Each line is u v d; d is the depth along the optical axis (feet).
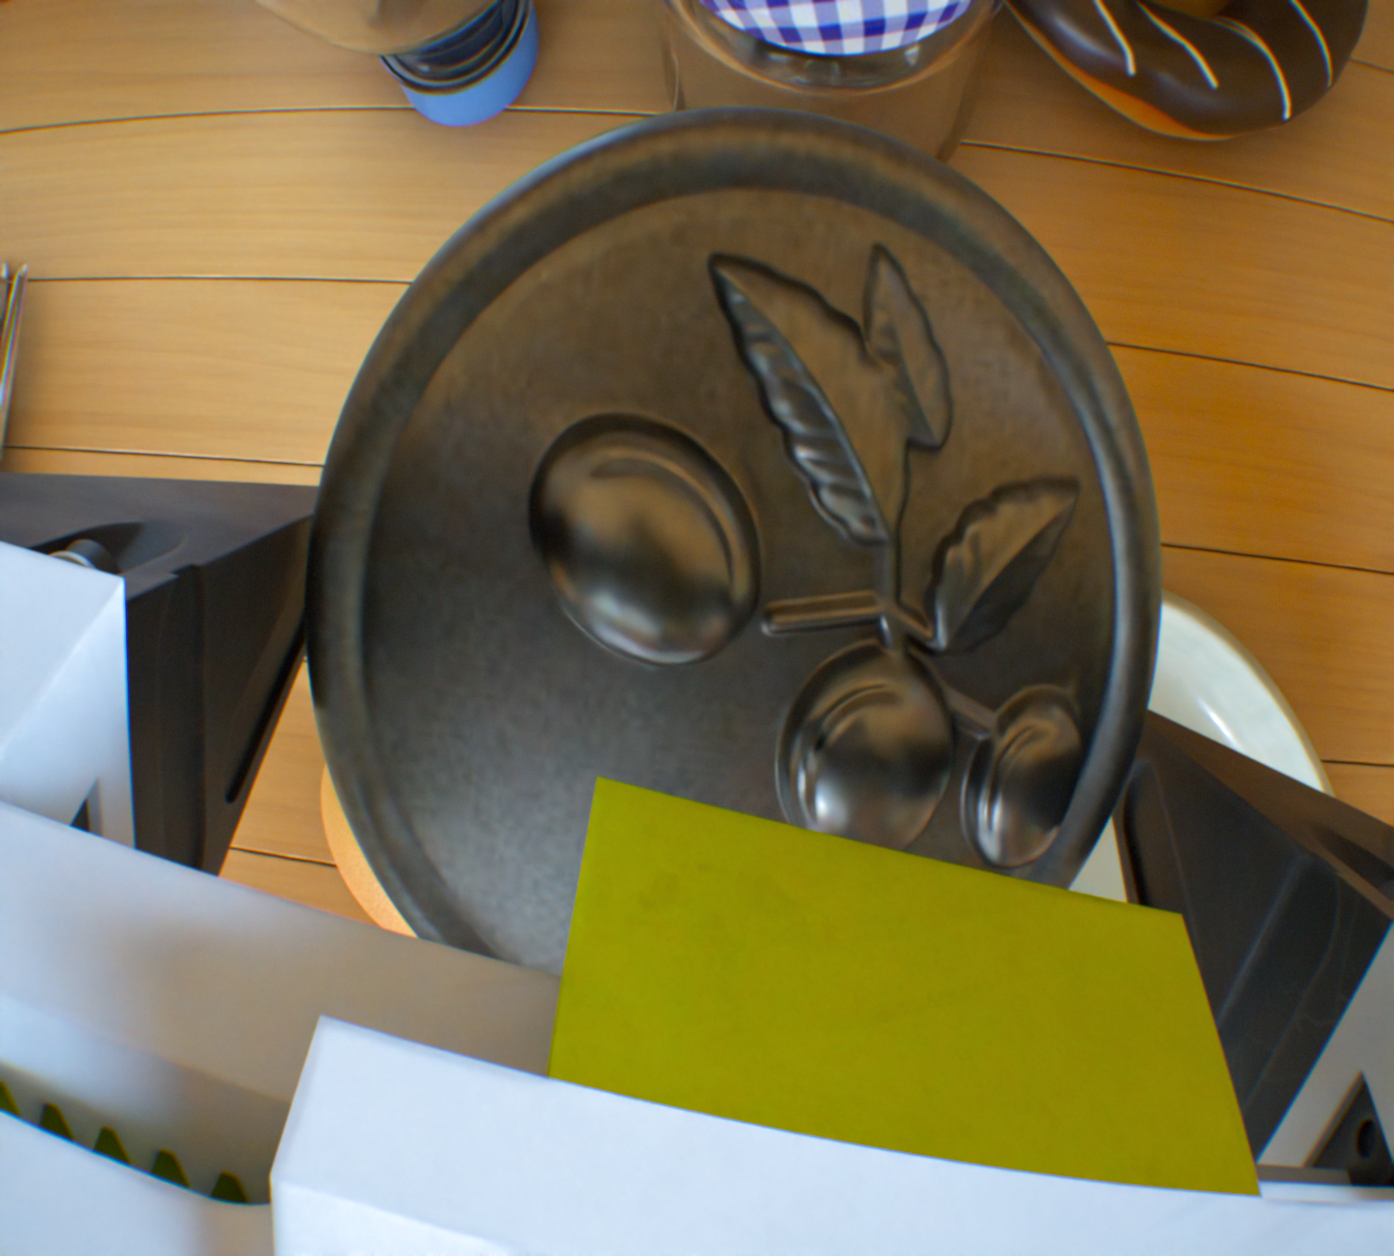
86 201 1.097
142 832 0.277
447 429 0.359
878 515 0.359
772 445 0.359
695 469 0.351
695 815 0.172
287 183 1.082
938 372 0.355
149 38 1.110
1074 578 0.384
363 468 0.361
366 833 0.400
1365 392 1.004
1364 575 0.990
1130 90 0.971
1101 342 0.363
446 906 0.414
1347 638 0.986
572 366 0.353
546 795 0.392
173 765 0.301
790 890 0.165
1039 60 1.050
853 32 0.745
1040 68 1.050
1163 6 1.049
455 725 0.386
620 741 0.384
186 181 1.090
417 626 0.377
